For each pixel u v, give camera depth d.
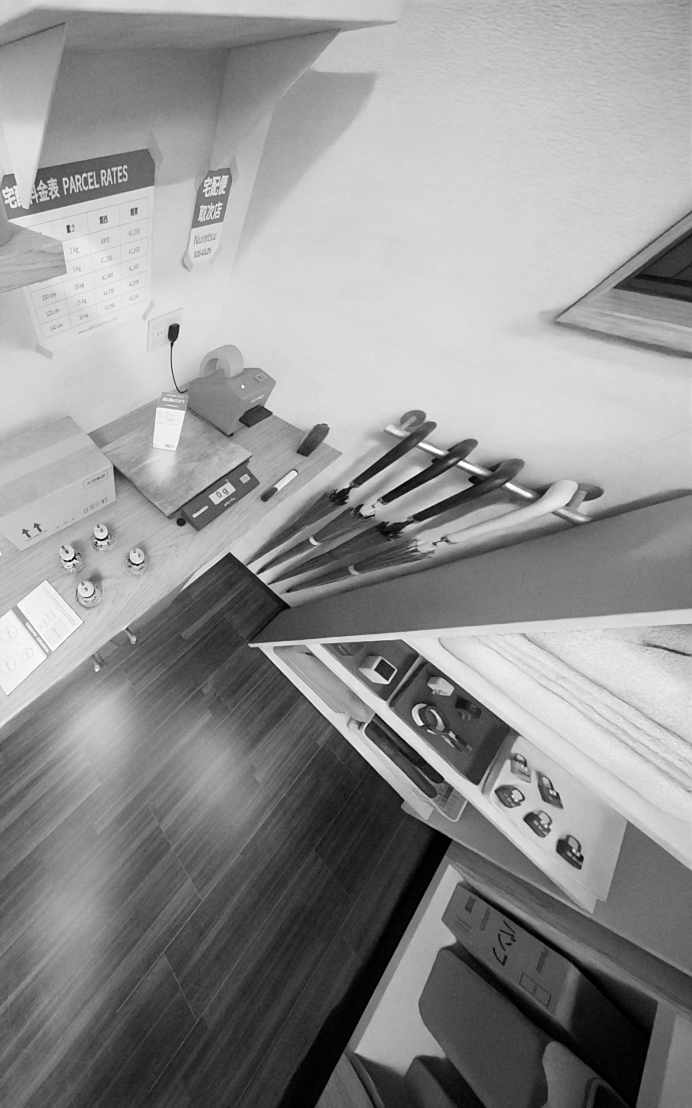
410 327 0.454
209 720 1.039
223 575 1.349
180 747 1.000
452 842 0.781
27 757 1.004
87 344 0.542
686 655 0.312
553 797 0.596
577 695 0.371
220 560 1.393
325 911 0.787
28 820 0.915
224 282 0.640
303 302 0.552
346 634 0.646
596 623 0.299
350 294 0.490
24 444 0.511
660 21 0.237
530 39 0.278
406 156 0.370
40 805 0.934
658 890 0.498
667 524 0.326
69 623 0.451
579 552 0.380
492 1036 0.552
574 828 0.580
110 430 0.716
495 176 0.330
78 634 0.444
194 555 0.510
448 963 0.659
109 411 0.720
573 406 0.375
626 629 0.334
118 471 0.617
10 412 0.548
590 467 0.391
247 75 0.358
